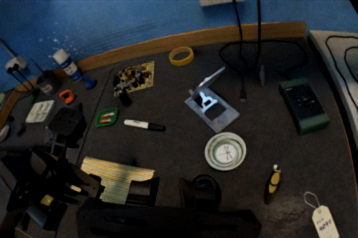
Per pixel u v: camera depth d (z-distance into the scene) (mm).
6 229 216
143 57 824
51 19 753
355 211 248
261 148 440
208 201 176
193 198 193
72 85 939
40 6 693
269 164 412
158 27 735
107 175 567
